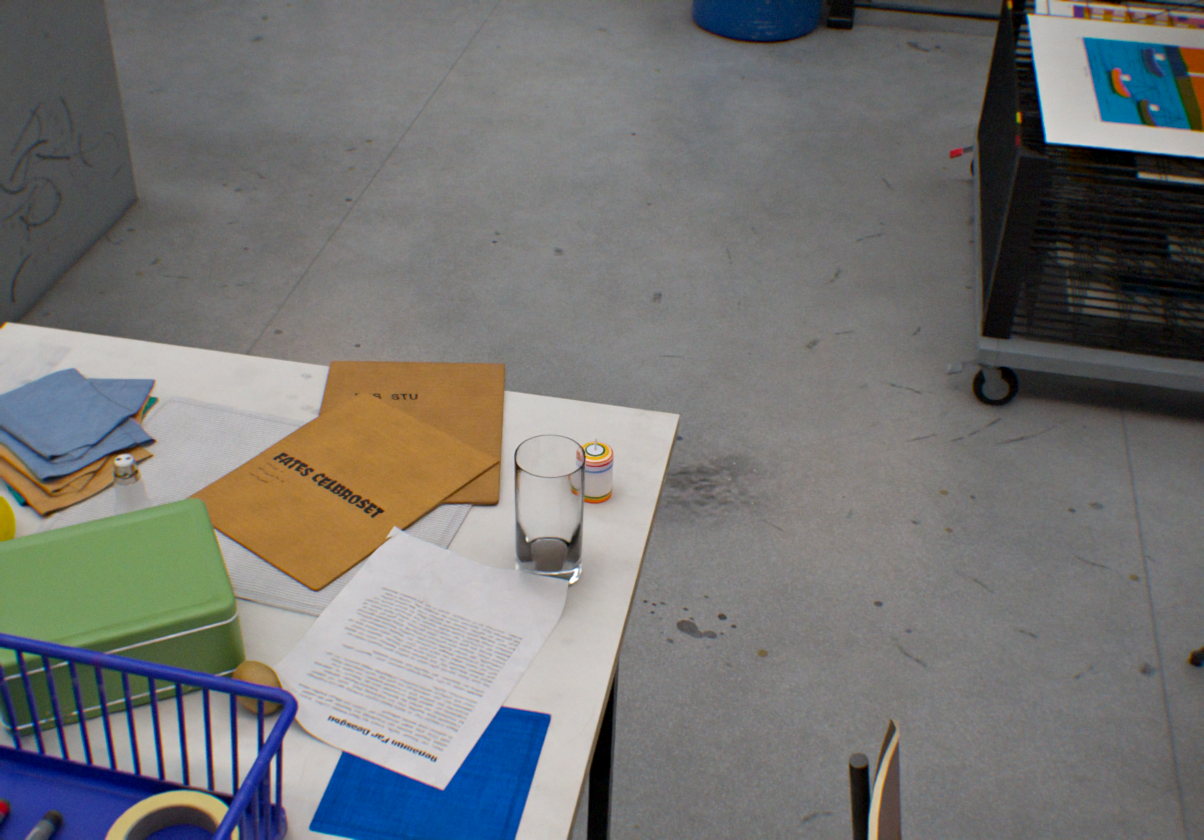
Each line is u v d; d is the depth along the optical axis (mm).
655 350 3537
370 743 1344
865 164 4377
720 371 3471
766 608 2820
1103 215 3103
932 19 5348
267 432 1721
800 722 2587
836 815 2425
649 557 2931
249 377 1816
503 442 1721
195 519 1448
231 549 1554
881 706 2623
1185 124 3213
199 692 1393
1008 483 3152
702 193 4201
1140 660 2732
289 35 5076
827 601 2840
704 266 3866
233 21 5167
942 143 4507
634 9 5356
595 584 1528
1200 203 3162
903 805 2445
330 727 1361
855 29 5250
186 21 5156
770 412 3341
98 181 3855
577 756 1341
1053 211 3121
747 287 3785
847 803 2445
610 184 4232
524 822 1279
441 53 4980
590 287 3766
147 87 4697
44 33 3505
